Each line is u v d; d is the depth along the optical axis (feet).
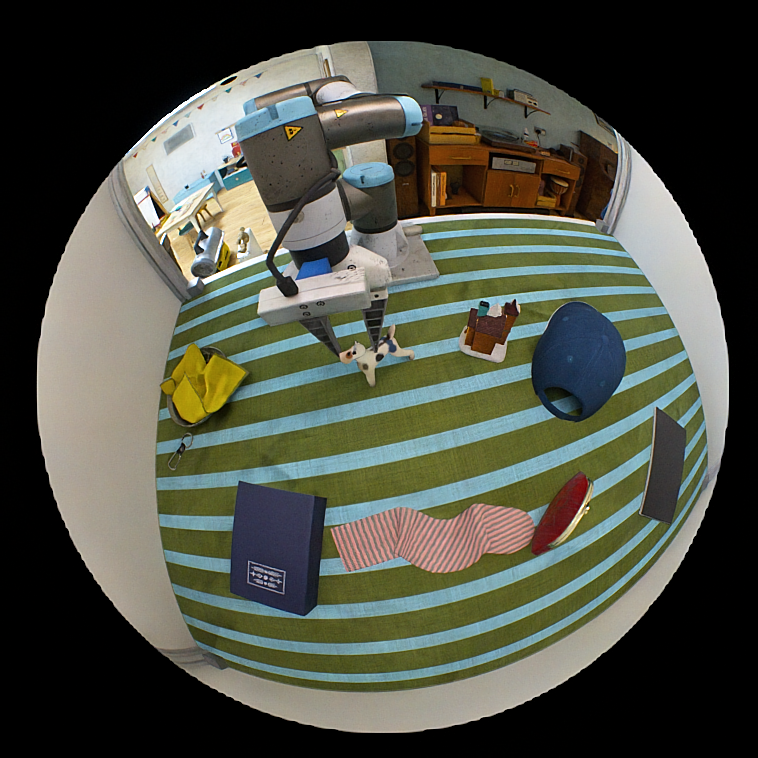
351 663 0.856
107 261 0.951
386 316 1.661
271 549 0.995
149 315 1.549
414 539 1.130
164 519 1.237
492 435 1.309
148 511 1.171
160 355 1.677
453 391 1.425
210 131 6.910
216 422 1.484
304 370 1.563
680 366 1.275
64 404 0.597
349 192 1.258
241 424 1.464
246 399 1.526
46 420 0.340
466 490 1.215
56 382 0.515
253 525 1.037
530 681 0.418
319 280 0.668
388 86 3.469
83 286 0.727
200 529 1.214
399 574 1.080
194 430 1.477
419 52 1.831
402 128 0.640
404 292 1.729
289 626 0.970
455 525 1.144
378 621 0.977
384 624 0.967
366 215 1.426
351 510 1.230
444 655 0.844
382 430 1.379
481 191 5.815
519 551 1.052
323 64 2.752
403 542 1.075
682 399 1.166
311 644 0.918
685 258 0.855
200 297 1.997
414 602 1.010
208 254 5.830
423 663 0.831
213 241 6.025
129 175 5.490
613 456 1.154
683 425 1.085
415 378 1.476
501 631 0.865
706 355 0.926
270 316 0.693
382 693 0.710
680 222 0.559
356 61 1.791
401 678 0.785
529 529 1.084
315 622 0.984
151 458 1.376
